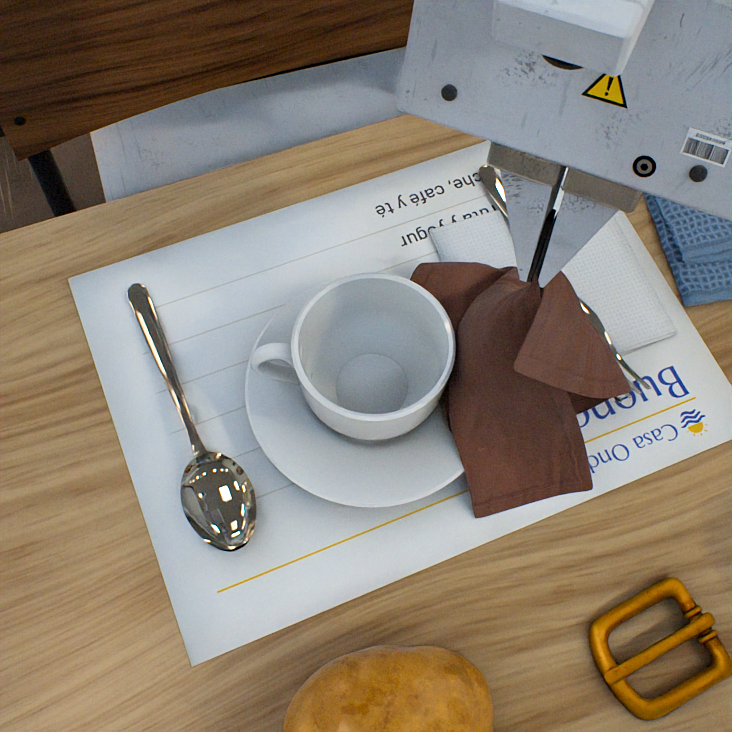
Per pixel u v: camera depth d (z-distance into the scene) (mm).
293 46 778
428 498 519
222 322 561
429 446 513
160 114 1247
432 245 590
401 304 511
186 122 1243
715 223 590
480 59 330
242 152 1225
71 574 496
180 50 740
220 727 467
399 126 629
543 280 400
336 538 508
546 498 518
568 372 441
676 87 309
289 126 1245
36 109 720
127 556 501
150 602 491
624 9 226
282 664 480
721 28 293
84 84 724
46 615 487
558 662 485
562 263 389
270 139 1235
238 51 762
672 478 530
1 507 510
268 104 1260
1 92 694
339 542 507
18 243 581
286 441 510
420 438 516
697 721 475
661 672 485
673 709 472
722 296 574
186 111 1250
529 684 480
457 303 547
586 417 543
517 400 475
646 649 477
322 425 520
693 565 509
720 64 299
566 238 380
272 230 590
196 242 585
